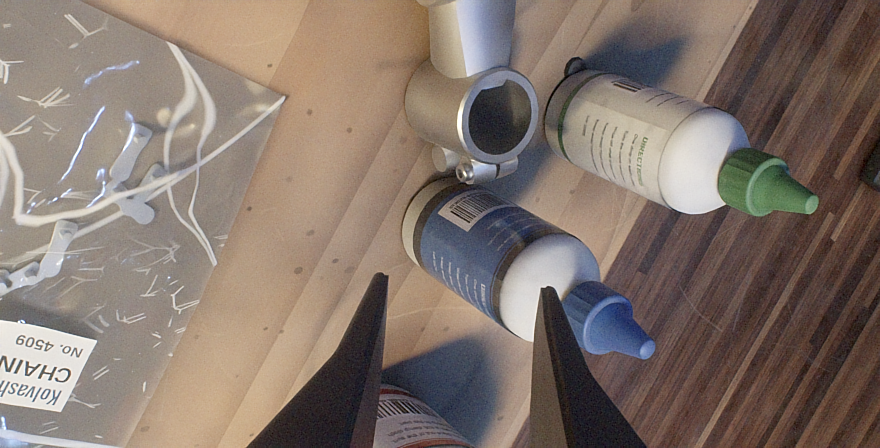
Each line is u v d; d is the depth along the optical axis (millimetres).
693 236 1857
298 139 369
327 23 358
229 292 377
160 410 380
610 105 398
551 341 187
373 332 185
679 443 2079
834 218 2085
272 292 387
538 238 353
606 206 470
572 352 183
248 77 349
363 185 392
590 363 1831
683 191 371
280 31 350
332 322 408
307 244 388
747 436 2212
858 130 2016
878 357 2400
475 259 365
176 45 332
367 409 181
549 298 198
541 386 191
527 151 431
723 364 2061
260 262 379
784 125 1882
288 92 360
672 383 1989
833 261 2142
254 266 379
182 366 378
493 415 481
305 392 168
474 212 379
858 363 2358
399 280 419
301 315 399
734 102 1782
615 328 328
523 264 348
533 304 346
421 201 401
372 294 194
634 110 388
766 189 350
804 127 1918
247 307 384
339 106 373
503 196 433
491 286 356
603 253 481
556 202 452
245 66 347
